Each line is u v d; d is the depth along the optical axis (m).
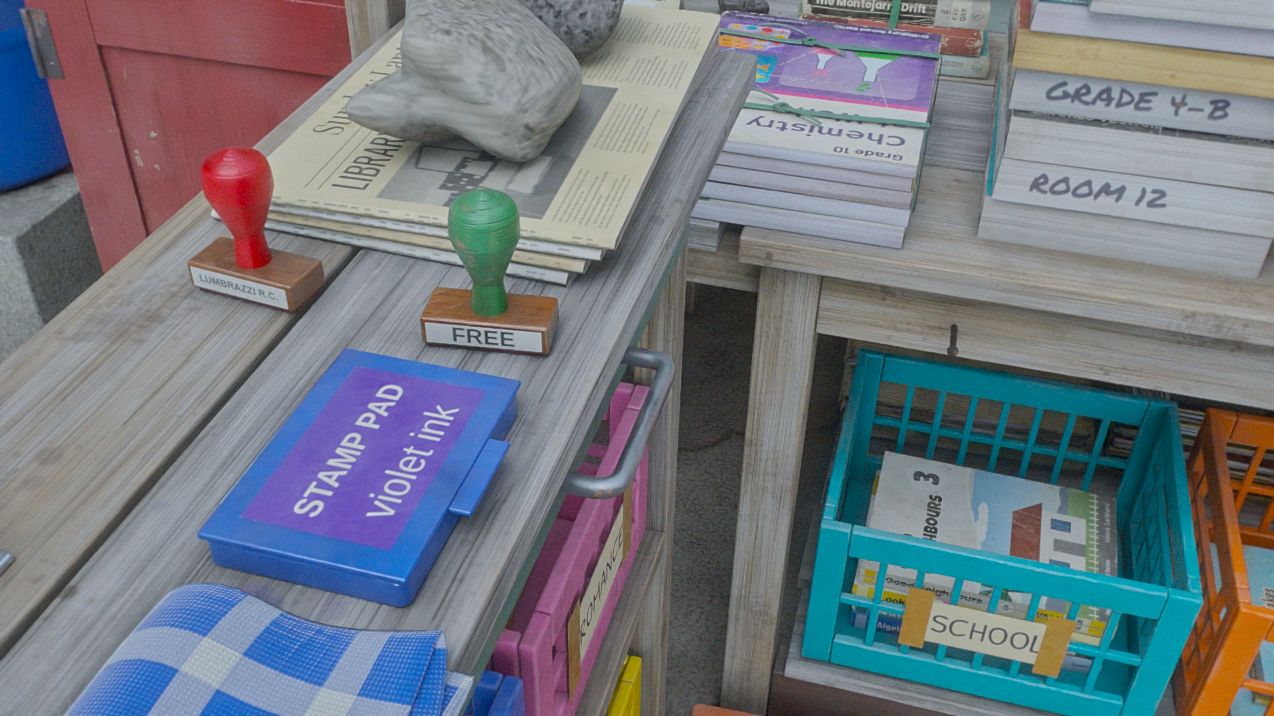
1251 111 0.857
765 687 1.287
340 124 0.644
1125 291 0.900
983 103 1.158
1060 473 1.516
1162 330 0.926
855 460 1.466
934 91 1.178
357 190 0.587
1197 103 0.863
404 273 0.573
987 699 1.238
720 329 1.925
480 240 0.485
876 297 0.977
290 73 1.137
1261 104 0.852
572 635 0.797
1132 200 0.903
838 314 0.996
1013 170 0.914
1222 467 1.228
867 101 0.987
